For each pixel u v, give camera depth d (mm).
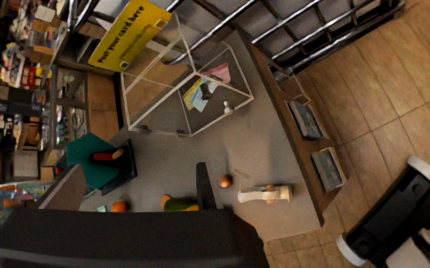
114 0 613
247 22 839
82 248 61
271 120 469
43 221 68
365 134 1044
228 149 534
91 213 76
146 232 71
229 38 562
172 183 649
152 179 713
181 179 626
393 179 925
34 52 2037
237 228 77
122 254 62
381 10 900
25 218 68
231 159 525
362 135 1055
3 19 7349
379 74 1009
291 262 1218
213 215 80
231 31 870
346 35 1030
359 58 1082
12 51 4649
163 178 677
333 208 1111
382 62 998
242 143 510
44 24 2092
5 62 4878
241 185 501
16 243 57
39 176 6185
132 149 806
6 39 7001
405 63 915
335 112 1160
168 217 78
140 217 77
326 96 1200
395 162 928
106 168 726
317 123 679
